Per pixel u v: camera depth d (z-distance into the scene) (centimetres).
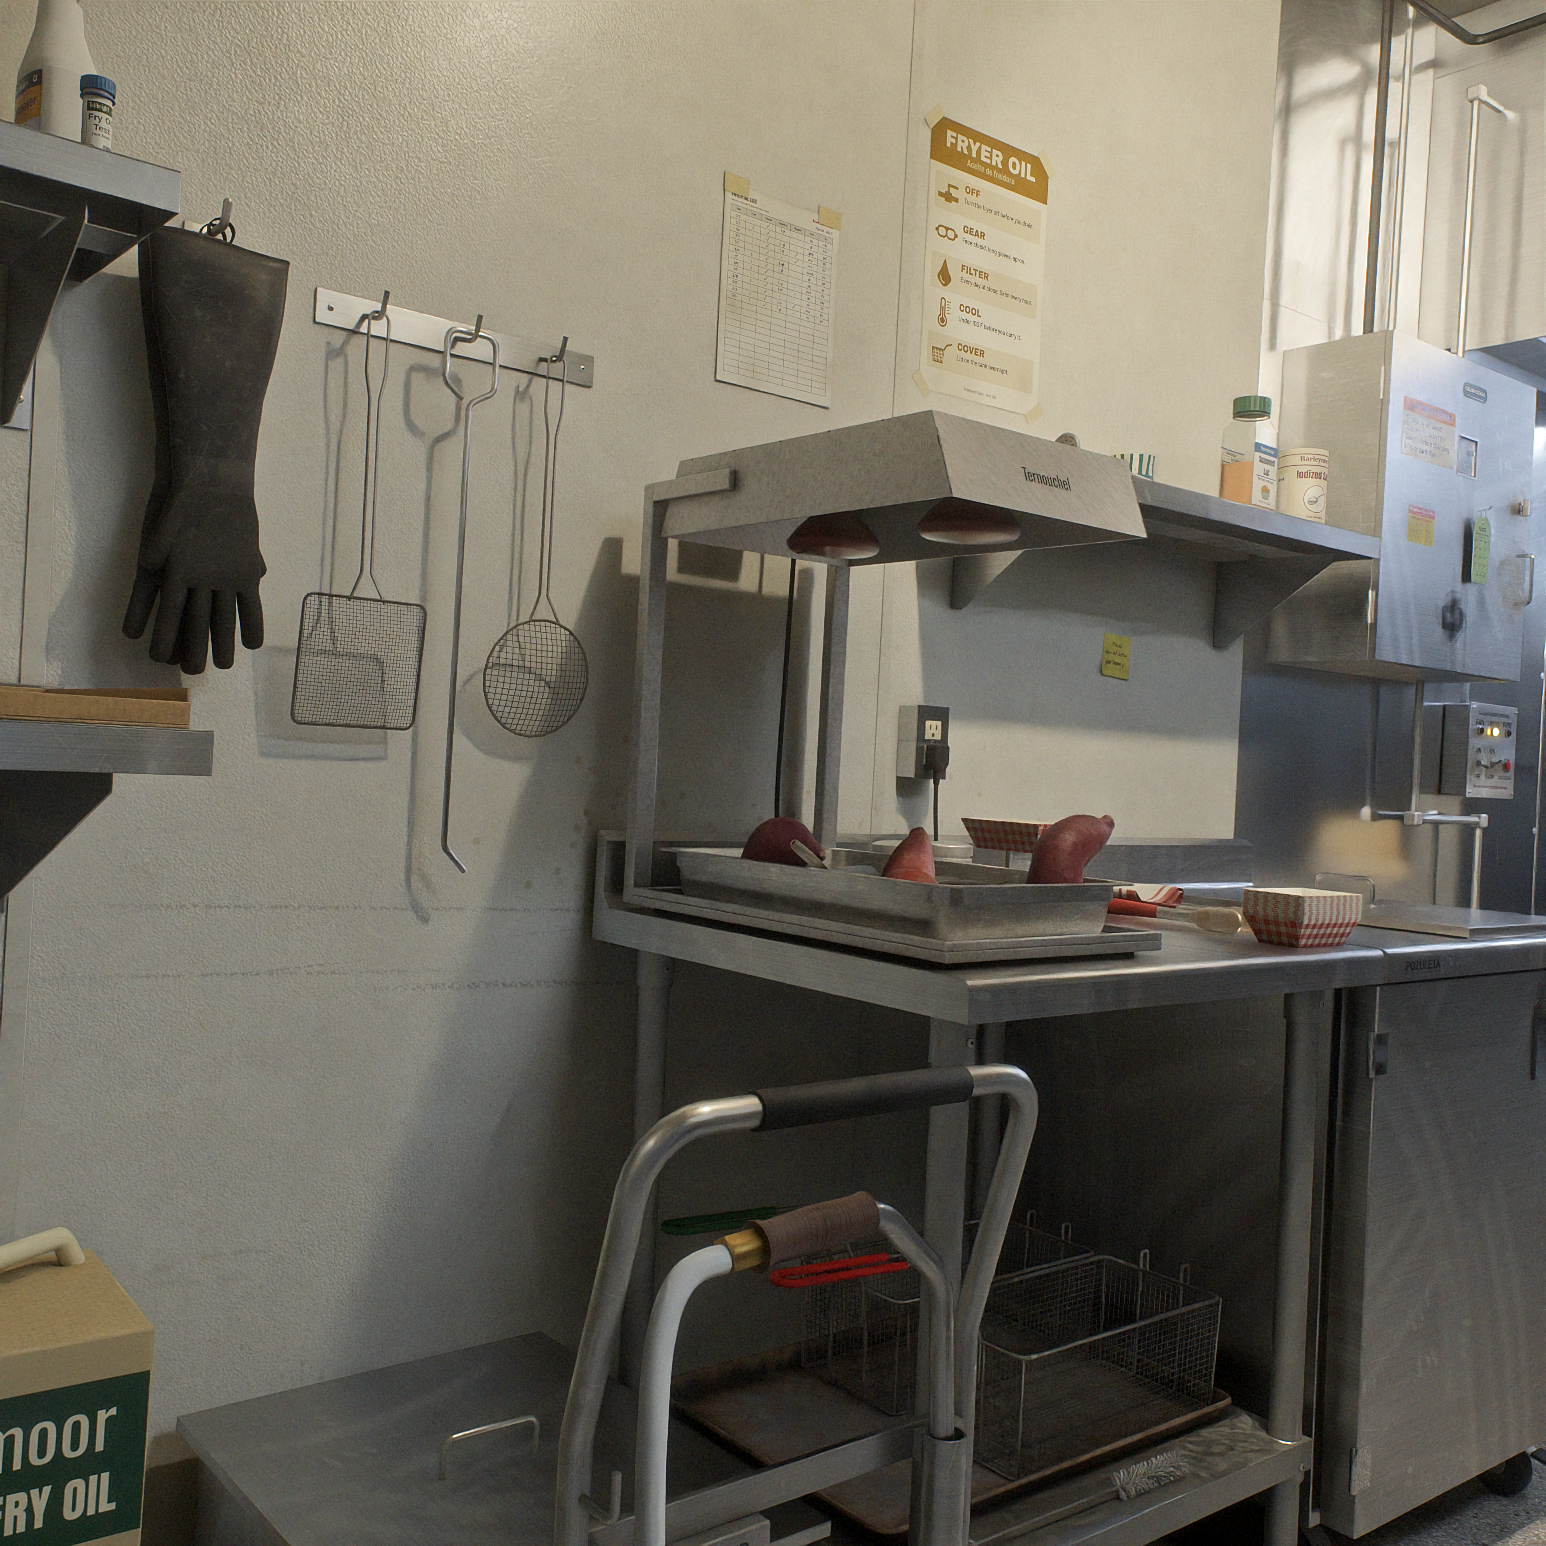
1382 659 285.7
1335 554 282.2
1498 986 221.0
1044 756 260.6
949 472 158.4
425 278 185.1
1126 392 271.5
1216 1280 216.7
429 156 185.0
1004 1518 173.7
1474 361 335.3
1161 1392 198.9
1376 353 286.6
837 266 227.2
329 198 177.2
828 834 219.0
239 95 170.4
